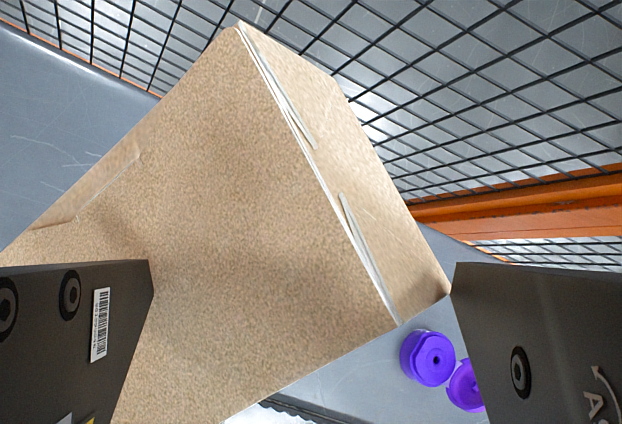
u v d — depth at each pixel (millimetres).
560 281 83
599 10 477
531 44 544
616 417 70
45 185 342
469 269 127
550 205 861
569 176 787
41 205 341
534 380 93
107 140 356
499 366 109
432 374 407
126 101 362
